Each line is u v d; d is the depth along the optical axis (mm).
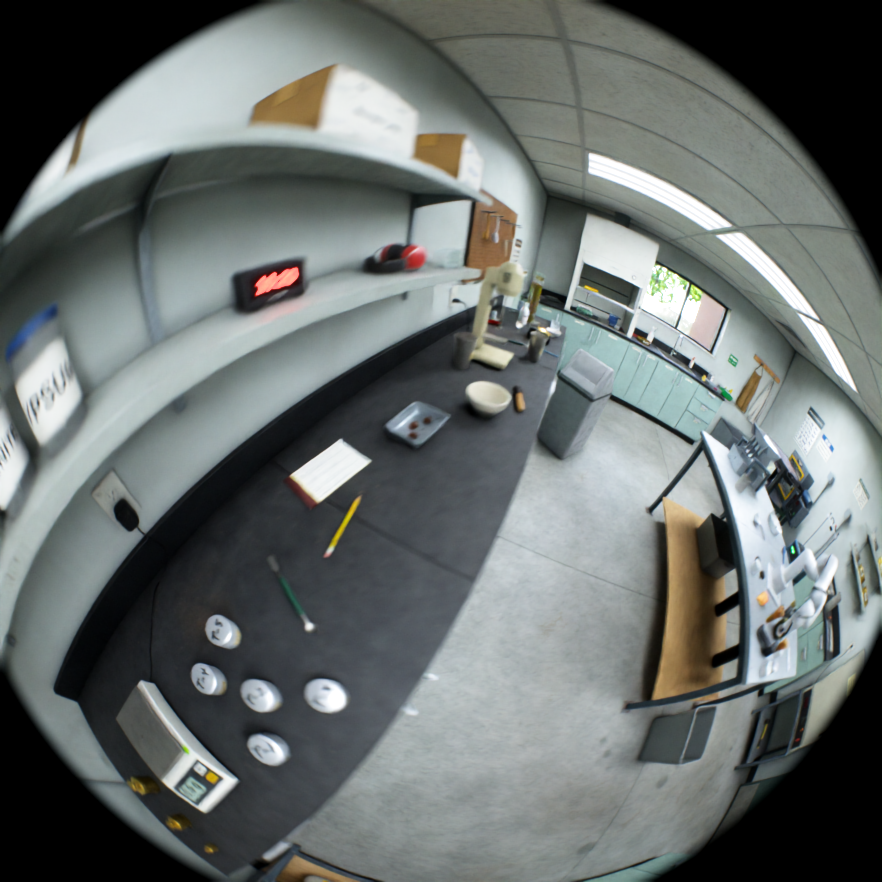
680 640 850
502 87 341
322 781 181
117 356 220
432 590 512
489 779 568
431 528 618
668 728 461
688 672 674
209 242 286
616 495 1950
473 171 535
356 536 581
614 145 537
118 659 164
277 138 126
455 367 1188
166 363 225
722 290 1654
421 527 618
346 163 303
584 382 1787
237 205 281
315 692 299
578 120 446
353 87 113
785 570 348
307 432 800
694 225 912
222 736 184
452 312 1453
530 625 1223
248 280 307
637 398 2882
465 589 519
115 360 218
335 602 467
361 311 817
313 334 685
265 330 311
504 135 828
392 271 598
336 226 536
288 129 124
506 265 944
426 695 934
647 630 1118
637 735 585
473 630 1202
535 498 1867
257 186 284
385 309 924
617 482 2060
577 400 1865
